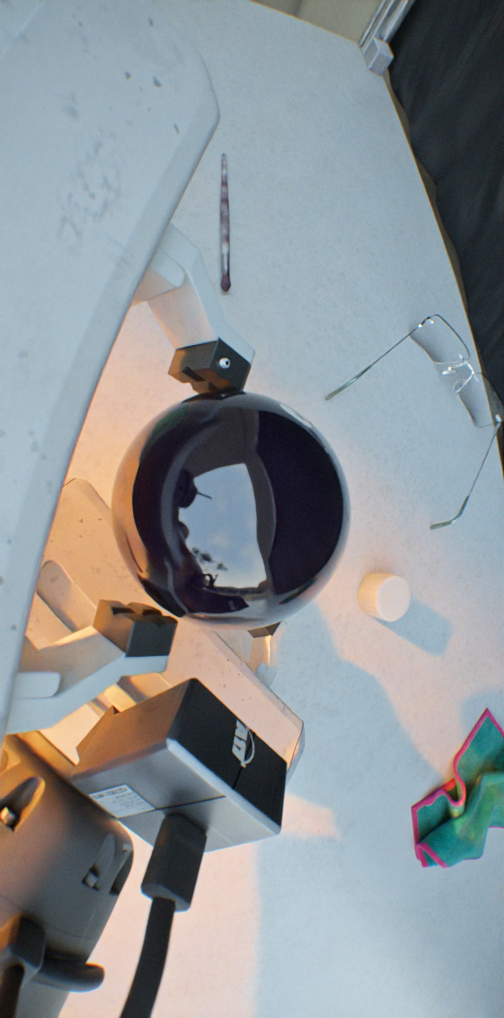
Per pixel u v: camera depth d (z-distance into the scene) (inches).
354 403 12.49
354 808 11.34
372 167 14.34
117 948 8.24
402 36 14.58
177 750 2.86
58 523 6.31
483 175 13.06
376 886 11.44
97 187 2.17
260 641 9.05
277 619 3.72
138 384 10.05
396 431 13.05
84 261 2.23
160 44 2.24
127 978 8.21
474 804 12.04
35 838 3.51
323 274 12.60
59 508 6.41
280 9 23.95
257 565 2.90
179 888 2.59
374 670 11.98
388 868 11.68
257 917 9.78
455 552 13.68
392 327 13.52
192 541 2.78
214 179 11.41
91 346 2.41
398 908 11.73
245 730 3.65
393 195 14.58
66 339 2.25
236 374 4.09
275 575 3.01
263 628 8.88
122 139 2.22
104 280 2.37
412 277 14.30
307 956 10.23
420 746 12.52
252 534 2.80
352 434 12.35
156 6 2.14
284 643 10.93
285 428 3.17
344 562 11.85
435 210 17.70
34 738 4.72
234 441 2.87
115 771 3.06
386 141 14.98
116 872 4.07
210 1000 8.93
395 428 13.05
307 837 10.64
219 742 3.26
